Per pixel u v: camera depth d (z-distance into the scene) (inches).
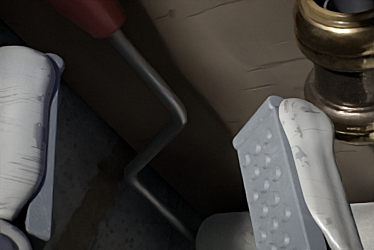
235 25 10.49
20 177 4.07
